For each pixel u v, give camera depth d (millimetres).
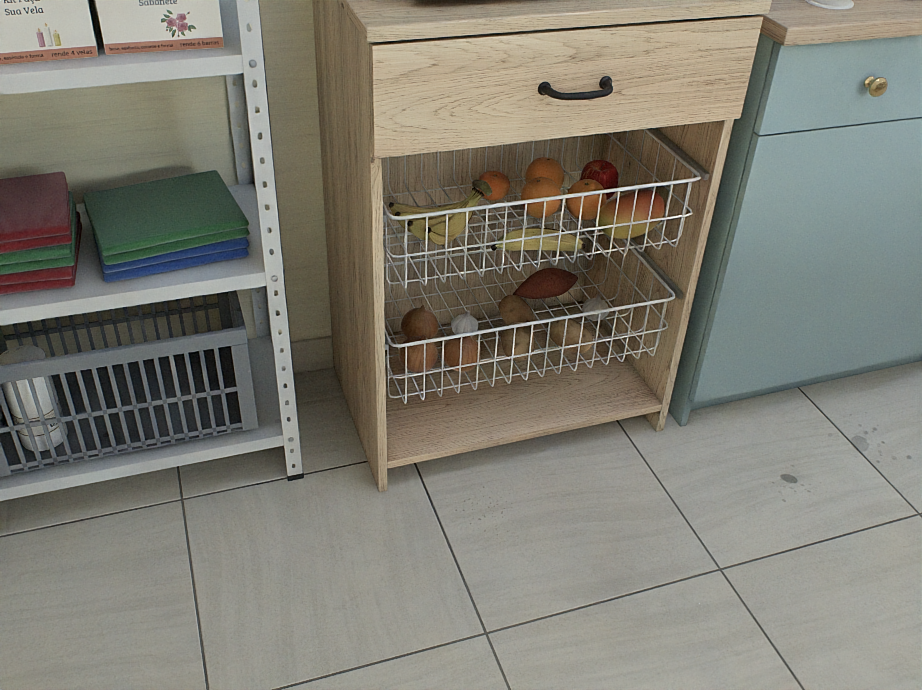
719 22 1377
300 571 1606
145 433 1676
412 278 1978
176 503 1721
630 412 1867
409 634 1512
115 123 1597
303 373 2043
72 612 1518
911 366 2150
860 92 1544
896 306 1918
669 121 1454
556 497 1772
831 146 1594
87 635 1485
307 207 1817
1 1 1170
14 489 1579
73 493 1730
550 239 1608
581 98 1324
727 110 1478
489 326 2079
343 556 1637
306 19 1600
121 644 1474
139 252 1432
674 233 1725
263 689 1421
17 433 1662
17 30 1196
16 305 1391
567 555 1658
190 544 1644
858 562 1670
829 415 1997
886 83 1510
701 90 1439
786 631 1544
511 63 1305
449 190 1879
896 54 1521
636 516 1740
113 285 1444
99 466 1624
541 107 1363
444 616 1544
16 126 1545
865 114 1577
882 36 1471
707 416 1979
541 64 1322
